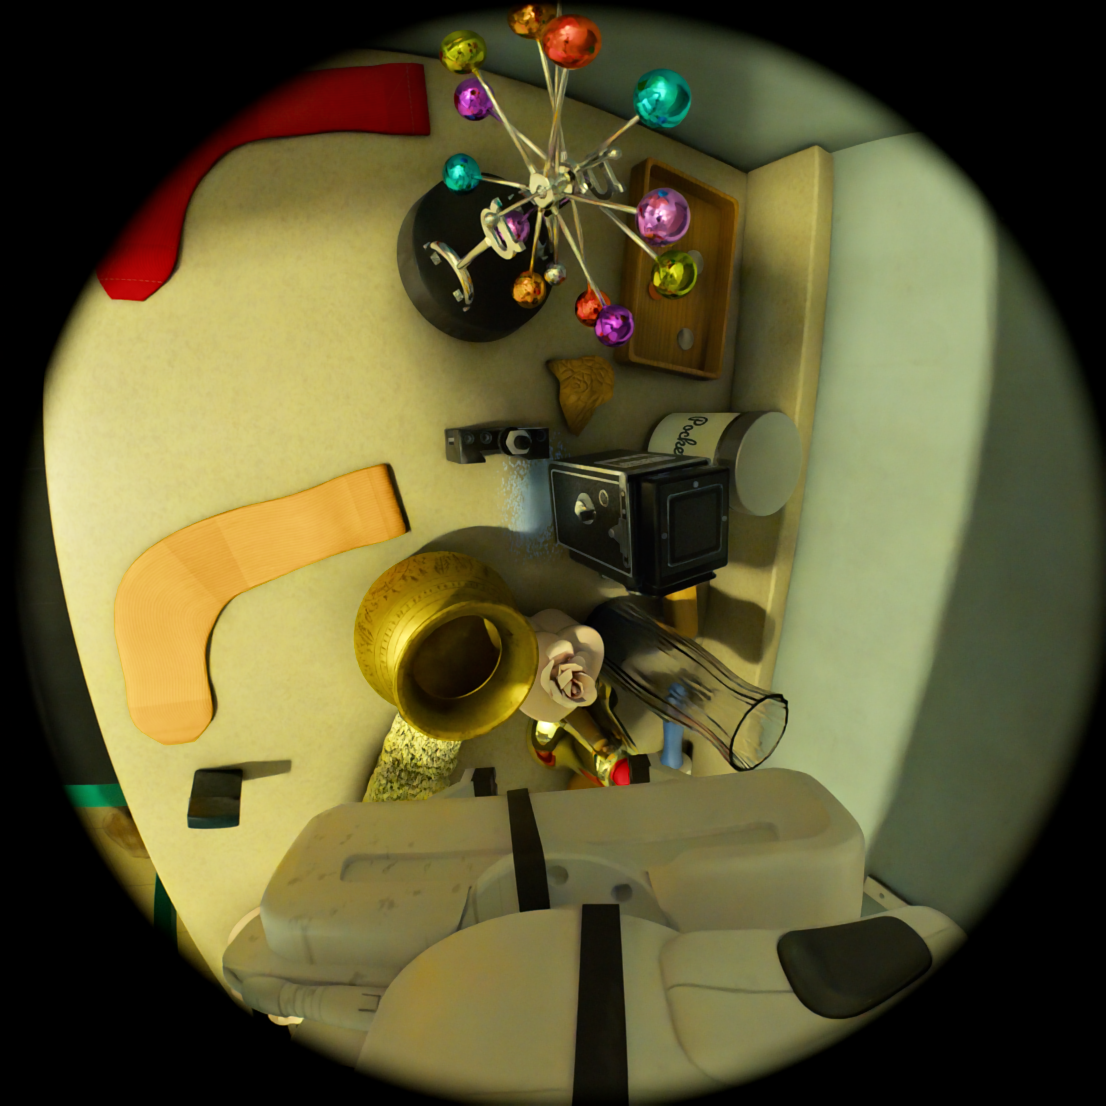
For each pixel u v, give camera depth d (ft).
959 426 1.176
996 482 1.112
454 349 1.219
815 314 1.439
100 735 2.488
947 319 1.159
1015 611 1.096
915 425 1.279
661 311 1.484
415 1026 0.224
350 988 0.355
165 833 1.120
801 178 1.355
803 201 1.366
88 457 0.877
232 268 0.932
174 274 0.877
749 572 1.738
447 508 1.314
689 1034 0.204
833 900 0.393
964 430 1.167
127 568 0.967
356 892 0.432
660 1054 0.193
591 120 1.227
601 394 1.288
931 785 1.305
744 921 0.391
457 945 0.280
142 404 0.912
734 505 1.342
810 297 1.413
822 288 1.430
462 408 1.268
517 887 0.401
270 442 1.063
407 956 0.388
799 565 1.669
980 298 1.072
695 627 1.779
